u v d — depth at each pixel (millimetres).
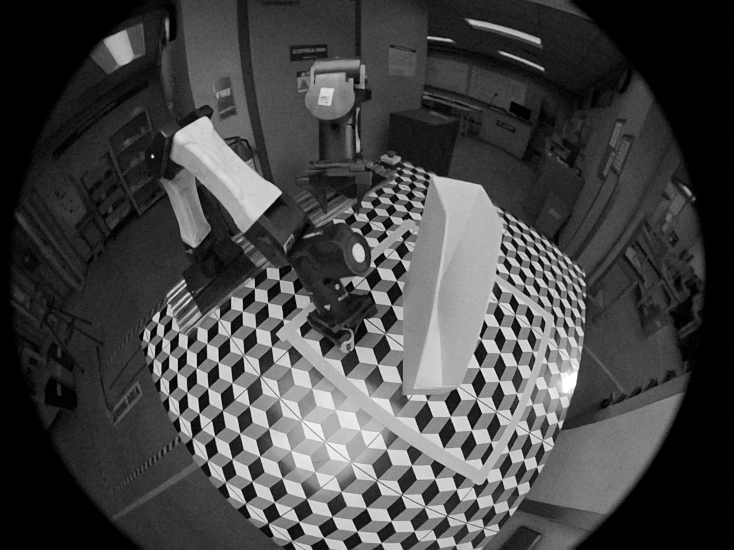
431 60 4435
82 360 922
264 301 543
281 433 358
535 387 383
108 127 1115
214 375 420
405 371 417
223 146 227
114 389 923
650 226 1681
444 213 258
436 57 4244
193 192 319
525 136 3239
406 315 479
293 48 852
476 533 167
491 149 3751
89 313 1337
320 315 367
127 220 2495
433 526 210
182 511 459
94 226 1794
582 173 1517
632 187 413
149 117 1747
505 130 3528
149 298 1564
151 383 1088
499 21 807
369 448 346
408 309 463
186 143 187
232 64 697
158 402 1010
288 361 455
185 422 334
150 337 454
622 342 1101
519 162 3543
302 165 1652
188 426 329
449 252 438
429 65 4638
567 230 1685
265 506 242
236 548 378
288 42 790
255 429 357
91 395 739
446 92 5100
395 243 659
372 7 790
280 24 631
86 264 1833
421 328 340
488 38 1655
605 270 865
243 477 281
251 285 572
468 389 408
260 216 258
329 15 731
